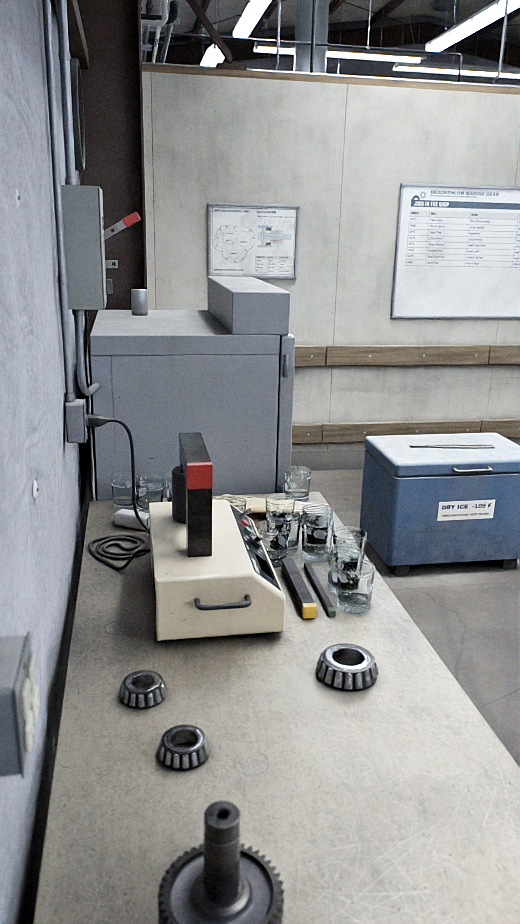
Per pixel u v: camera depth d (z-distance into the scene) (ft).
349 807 3.432
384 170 15.495
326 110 14.921
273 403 7.451
